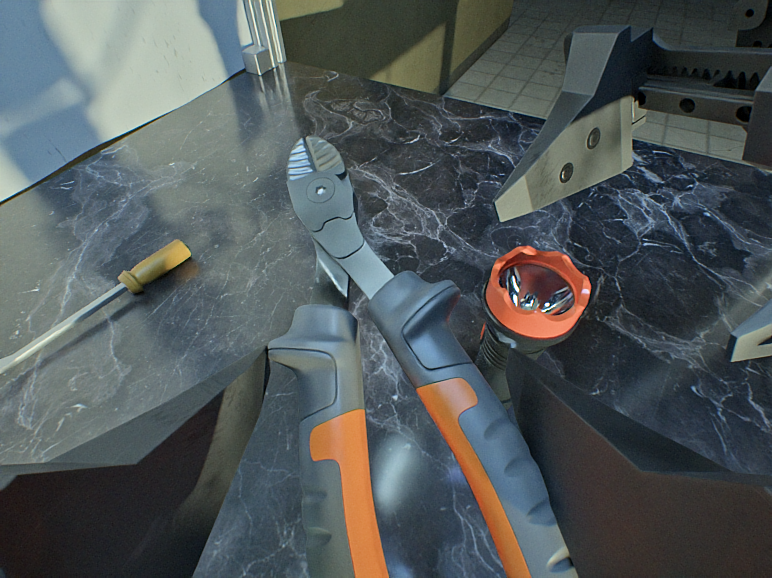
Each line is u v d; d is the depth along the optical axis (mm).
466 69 2553
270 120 631
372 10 1416
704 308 383
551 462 97
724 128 2066
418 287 120
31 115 503
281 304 392
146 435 77
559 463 93
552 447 96
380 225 466
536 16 3246
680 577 61
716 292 395
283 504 277
